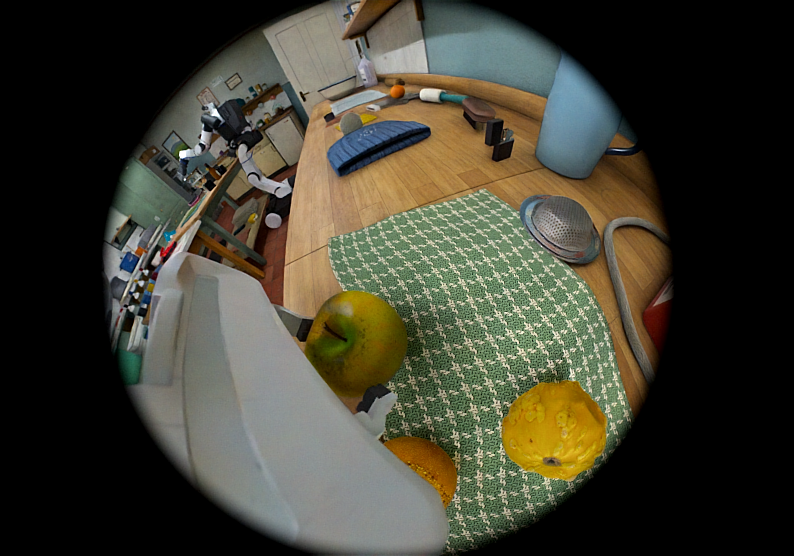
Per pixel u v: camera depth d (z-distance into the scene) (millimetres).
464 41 304
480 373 126
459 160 256
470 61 347
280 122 2104
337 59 1427
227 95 1656
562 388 67
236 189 2691
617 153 120
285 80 1879
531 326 130
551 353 114
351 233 233
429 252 190
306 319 140
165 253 839
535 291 141
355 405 139
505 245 170
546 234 162
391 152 312
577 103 105
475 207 202
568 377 100
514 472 80
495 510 68
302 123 2622
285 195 1929
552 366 109
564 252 143
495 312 145
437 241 194
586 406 51
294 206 317
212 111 851
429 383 132
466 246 182
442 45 384
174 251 846
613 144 151
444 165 258
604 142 115
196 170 1040
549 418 56
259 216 1796
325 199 294
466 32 272
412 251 196
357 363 96
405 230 211
